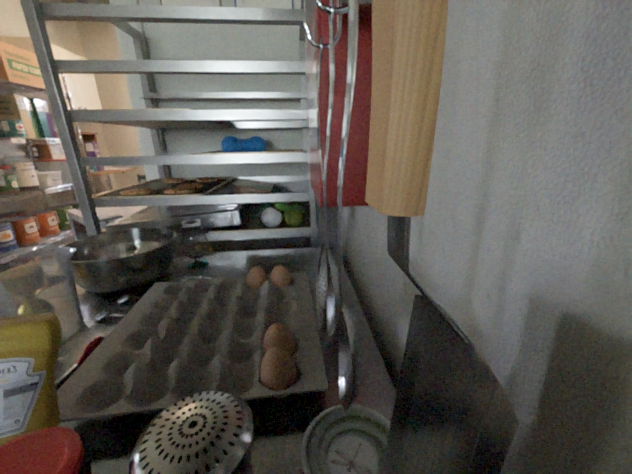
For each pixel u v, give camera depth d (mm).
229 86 1203
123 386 336
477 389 102
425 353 141
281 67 732
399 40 74
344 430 292
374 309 507
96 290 563
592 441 132
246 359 394
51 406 261
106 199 791
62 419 284
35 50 652
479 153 202
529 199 161
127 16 668
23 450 186
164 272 642
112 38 3136
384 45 81
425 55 74
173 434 192
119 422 314
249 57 1177
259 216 1081
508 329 182
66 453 183
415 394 151
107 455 281
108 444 291
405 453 161
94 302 556
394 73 76
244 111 755
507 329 183
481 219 203
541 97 150
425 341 142
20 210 2348
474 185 209
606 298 123
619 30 114
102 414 288
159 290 532
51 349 258
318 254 777
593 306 128
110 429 307
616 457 122
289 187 1360
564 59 137
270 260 742
